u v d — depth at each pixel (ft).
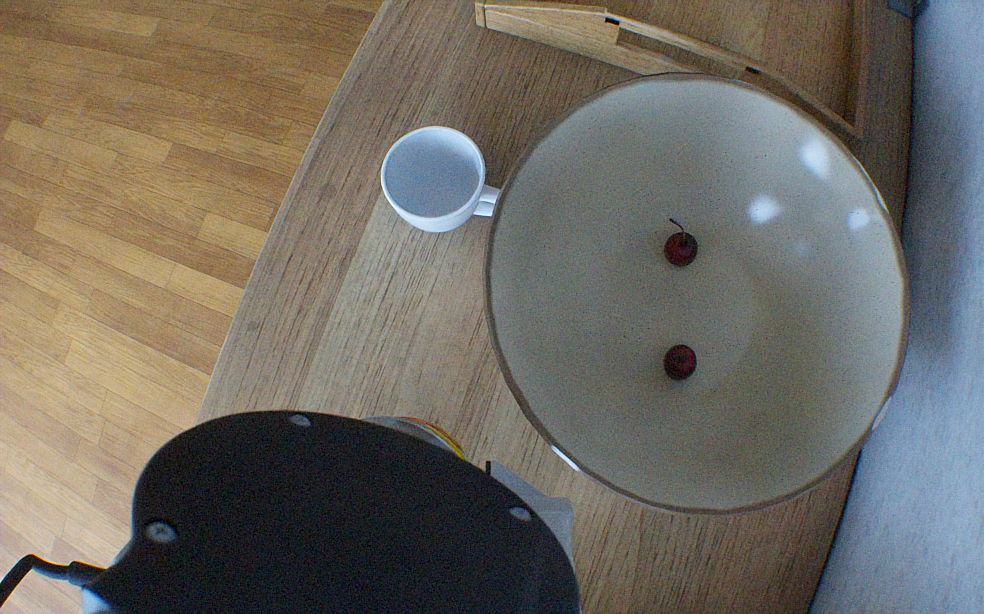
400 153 1.310
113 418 4.026
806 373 1.214
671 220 1.220
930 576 0.878
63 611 3.720
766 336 1.331
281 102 4.482
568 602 0.242
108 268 4.254
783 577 1.256
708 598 1.254
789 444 1.114
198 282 4.214
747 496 1.017
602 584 1.268
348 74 1.519
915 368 1.195
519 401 1.024
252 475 0.250
